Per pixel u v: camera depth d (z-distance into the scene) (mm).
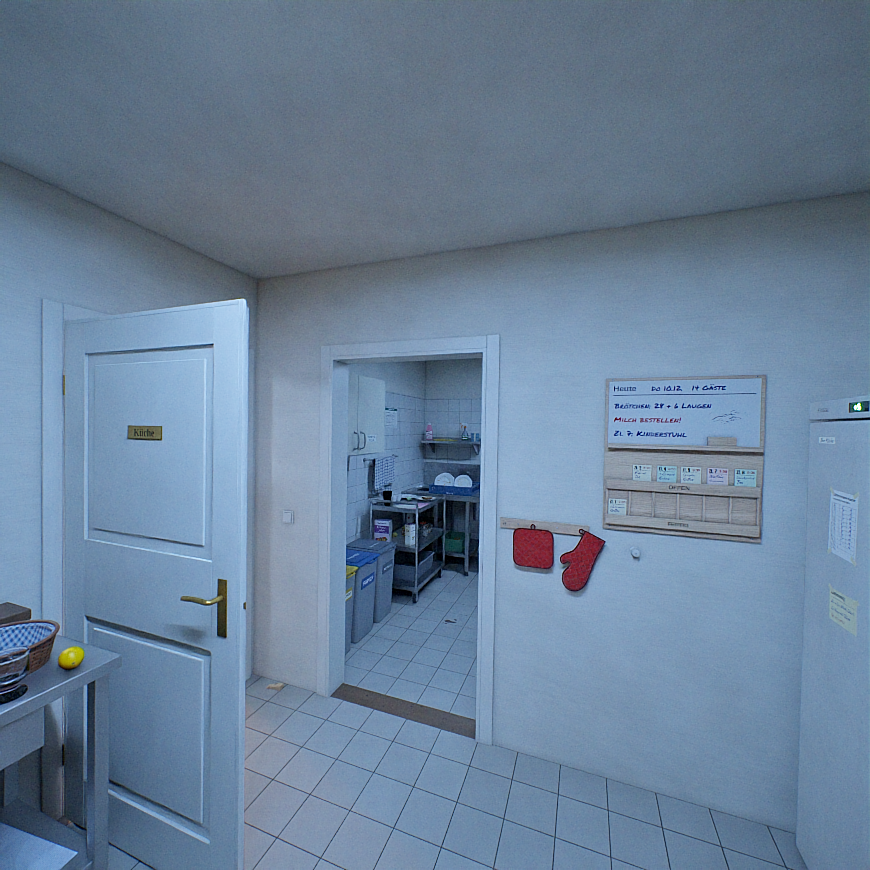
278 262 2327
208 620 1365
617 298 1862
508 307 2038
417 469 5157
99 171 1510
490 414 2059
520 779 1882
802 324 1625
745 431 1680
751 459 1676
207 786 1389
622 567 1865
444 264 2155
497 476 2066
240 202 1704
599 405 1893
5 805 1462
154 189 1620
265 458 2593
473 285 2101
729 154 1359
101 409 1559
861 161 1383
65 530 1636
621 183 1529
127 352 1512
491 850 1563
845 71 1041
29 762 1577
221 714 1347
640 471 1817
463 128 1262
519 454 2026
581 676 1933
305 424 2481
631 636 1855
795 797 1647
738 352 1701
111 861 1501
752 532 1664
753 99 1134
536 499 1999
